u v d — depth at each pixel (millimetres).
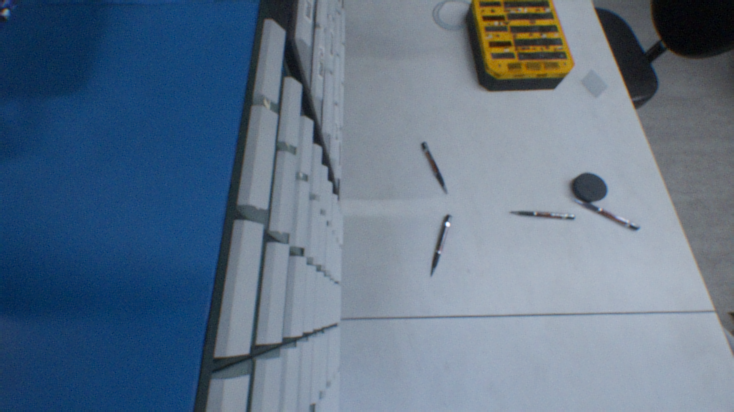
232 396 118
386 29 800
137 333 114
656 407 496
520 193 632
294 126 223
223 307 127
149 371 110
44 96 154
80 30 170
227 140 145
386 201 625
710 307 551
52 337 114
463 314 547
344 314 547
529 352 525
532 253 587
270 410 159
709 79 1788
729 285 1365
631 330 537
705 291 561
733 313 1167
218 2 179
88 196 134
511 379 510
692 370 515
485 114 703
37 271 123
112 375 109
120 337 114
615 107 710
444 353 524
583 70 750
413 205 622
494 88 714
